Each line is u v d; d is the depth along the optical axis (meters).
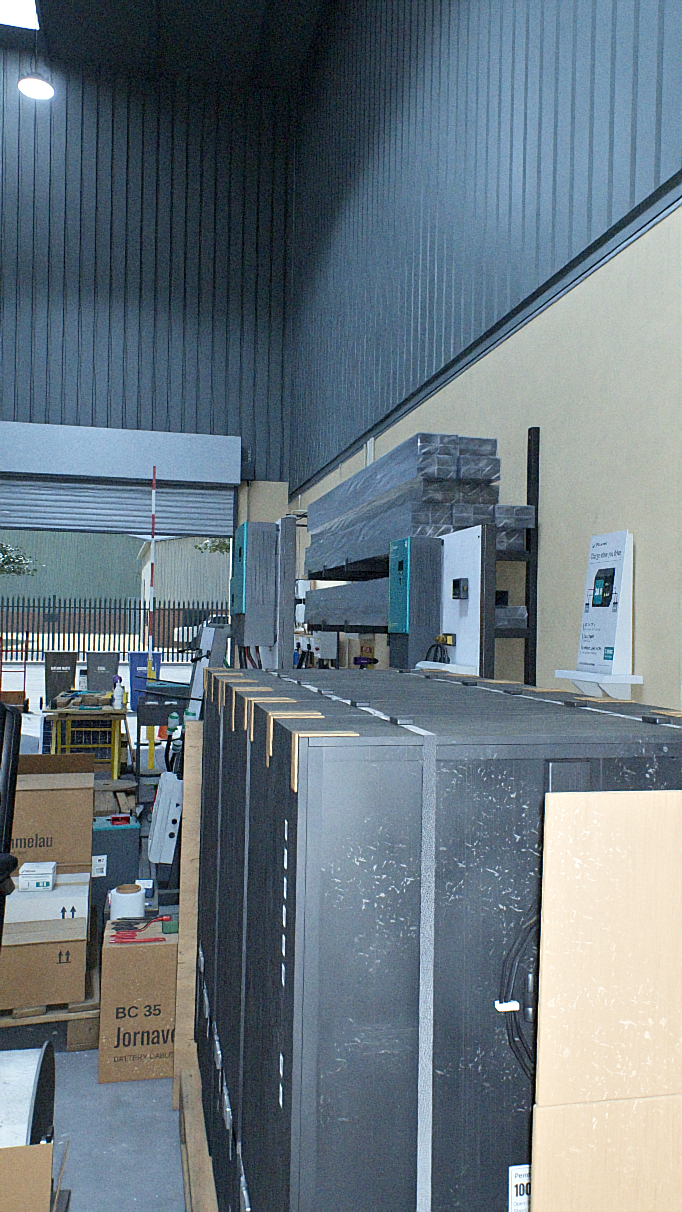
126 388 12.369
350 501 5.942
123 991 2.866
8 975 3.033
